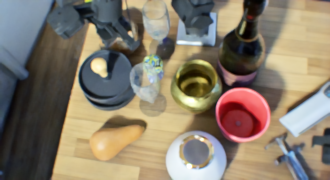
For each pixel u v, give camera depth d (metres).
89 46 0.909
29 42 1.765
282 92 0.835
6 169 1.678
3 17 1.510
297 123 0.745
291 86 0.838
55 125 1.734
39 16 1.788
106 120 0.843
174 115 0.835
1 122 1.678
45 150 1.696
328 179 0.763
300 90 0.833
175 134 0.821
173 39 0.899
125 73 0.819
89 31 0.924
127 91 0.807
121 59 0.831
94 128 0.838
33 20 1.745
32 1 1.690
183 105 0.777
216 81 0.749
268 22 0.897
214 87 0.745
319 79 0.839
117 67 0.825
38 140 1.715
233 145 0.803
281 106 0.824
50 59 1.853
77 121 0.847
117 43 0.854
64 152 0.825
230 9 0.916
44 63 1.848
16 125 1.748
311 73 0.845
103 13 0.606
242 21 0.629
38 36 1.887
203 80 0.850
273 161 0.785
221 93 0.791
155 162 0.803
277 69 0.854
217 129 0.818
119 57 0.833
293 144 0.794
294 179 0.769
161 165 0.800
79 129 0.840
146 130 0.828
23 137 1.725
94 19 0.624
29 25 1.723
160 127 0.828
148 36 0.907
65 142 0.832
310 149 0.788
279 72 0.851
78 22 0.579
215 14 0.902
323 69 0.846
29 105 1.777
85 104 0.859
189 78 0.852
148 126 0.831
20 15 1.627
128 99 0.833
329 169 0.770
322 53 0.860
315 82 0.837
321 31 0.879
